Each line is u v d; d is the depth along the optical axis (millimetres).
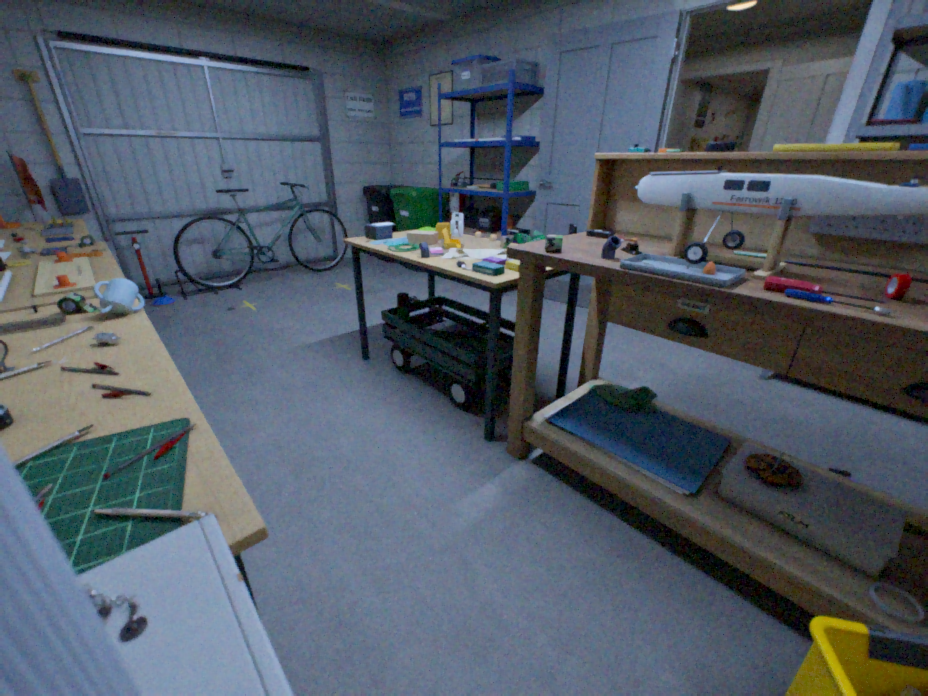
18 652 104
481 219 4077
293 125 4453
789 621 1148
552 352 2741
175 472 593
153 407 752
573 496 1571
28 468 599
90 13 3215
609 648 1083
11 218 3278
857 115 1856
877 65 1772
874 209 914
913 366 792
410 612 1167
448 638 1104
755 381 2393
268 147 4360
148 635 309
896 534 1051
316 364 2567
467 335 2327
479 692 993
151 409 746
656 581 1256
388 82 4903
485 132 4023
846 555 1083
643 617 1157
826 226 1218
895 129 1785
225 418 2031
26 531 115
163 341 2878
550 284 3720
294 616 1155
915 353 785
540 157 3408
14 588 104
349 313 3414
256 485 1617
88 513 524
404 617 1154
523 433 1705
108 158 3571
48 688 111
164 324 3171
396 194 4419
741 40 4308
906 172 1101
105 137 3517
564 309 3527
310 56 4318
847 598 1005
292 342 2872
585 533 1416
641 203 1637
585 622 1144
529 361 1576
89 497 549
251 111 4155
